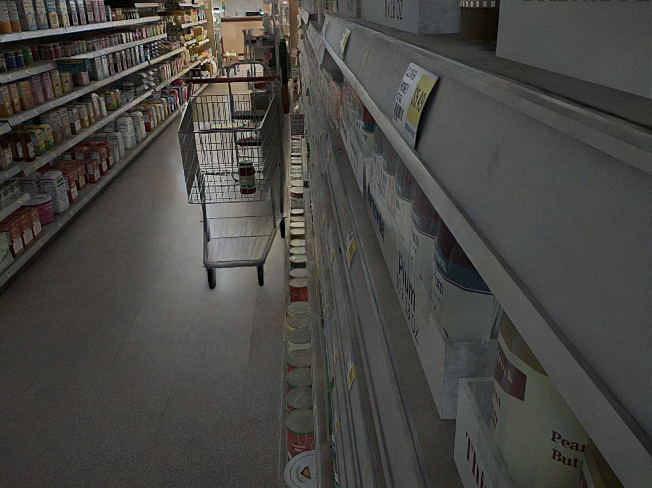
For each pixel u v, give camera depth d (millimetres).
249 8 17268
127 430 2199
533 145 132
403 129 252
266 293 3196
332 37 763
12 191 3536
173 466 2021
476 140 167
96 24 5157
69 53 4586
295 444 1697
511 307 119
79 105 4889
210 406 2315
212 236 4002
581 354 97
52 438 2171
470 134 173
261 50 7208
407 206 464
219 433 2168
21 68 3816
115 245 3906
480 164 160
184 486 1935
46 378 2525
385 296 479
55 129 4205
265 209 4487
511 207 136
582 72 151
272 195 3581
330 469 1304
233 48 14819
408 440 324
